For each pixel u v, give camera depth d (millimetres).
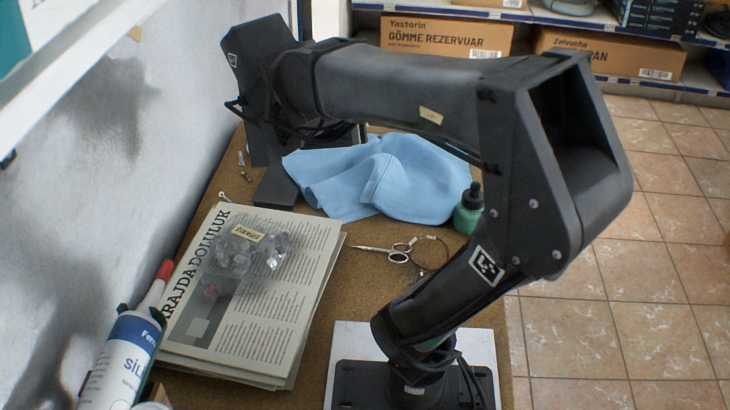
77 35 268
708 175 2500
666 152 2640
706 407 1541
